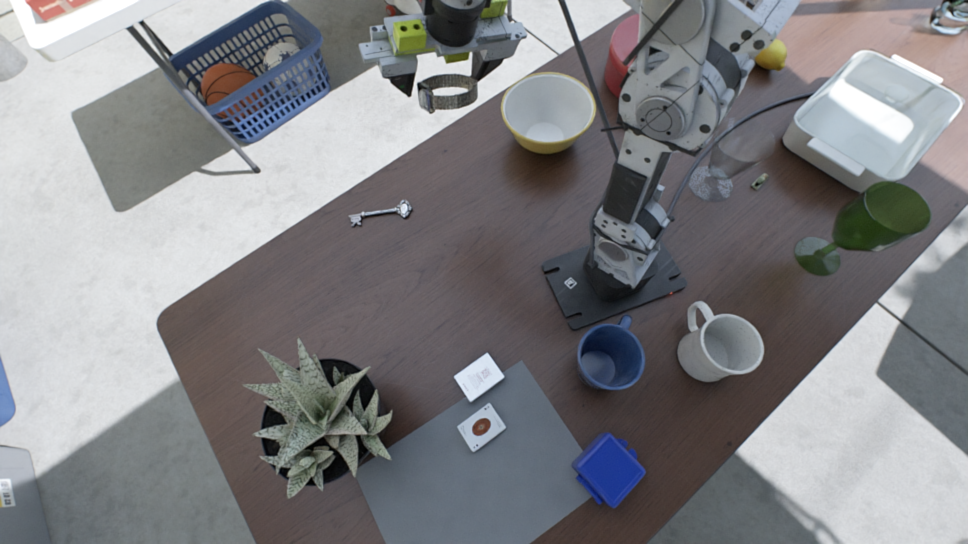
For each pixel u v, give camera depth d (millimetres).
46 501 1265
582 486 558
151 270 1572
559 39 1959
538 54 1926
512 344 640
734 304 647
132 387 1395
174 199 1701
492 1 443
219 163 1764
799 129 708
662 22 266
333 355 648
